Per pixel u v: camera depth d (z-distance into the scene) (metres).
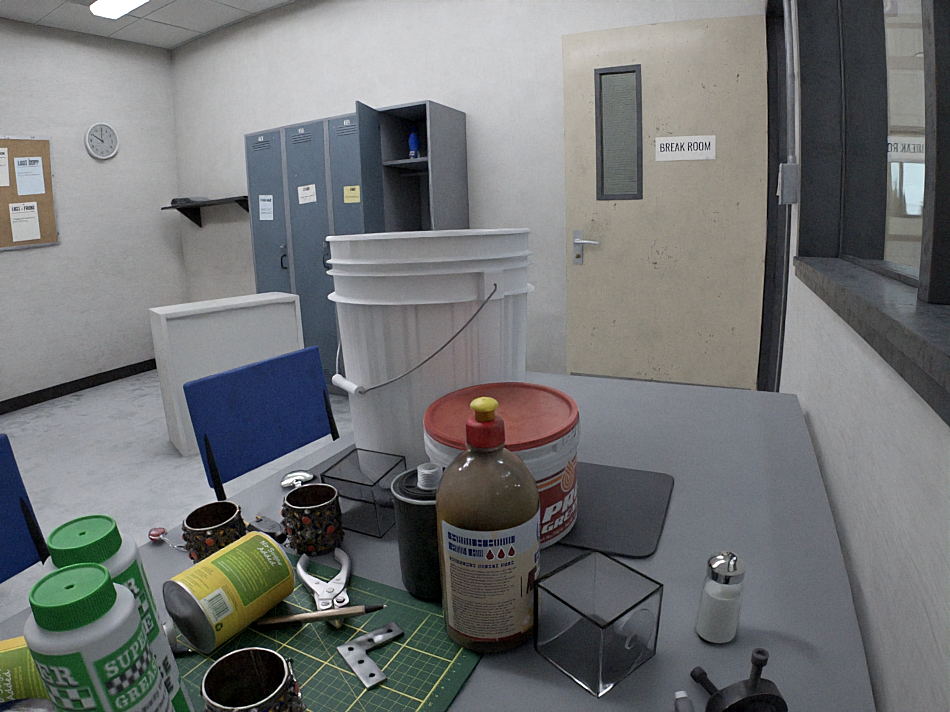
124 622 0.192
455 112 3.268
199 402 1.114
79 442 2.891
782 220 2.534
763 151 2.467
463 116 3.365
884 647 0.419
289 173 3.499
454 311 0.704
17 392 3.485
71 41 3.527
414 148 3.325
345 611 0.480
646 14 2.815
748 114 2.458
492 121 3.332
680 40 2.513
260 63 3.982
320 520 0.610
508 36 3.165
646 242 2.823
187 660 0.437
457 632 0.461
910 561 0.398
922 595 0.358
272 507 0.732
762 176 2.496
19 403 3.499
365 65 3.608
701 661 0.436
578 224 2.966
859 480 0.610
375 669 0.435
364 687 0.419
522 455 0.575
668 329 2.870
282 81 3.929
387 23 3.470
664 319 2.868
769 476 0.770
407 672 0.437
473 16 3.222
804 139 1.245
